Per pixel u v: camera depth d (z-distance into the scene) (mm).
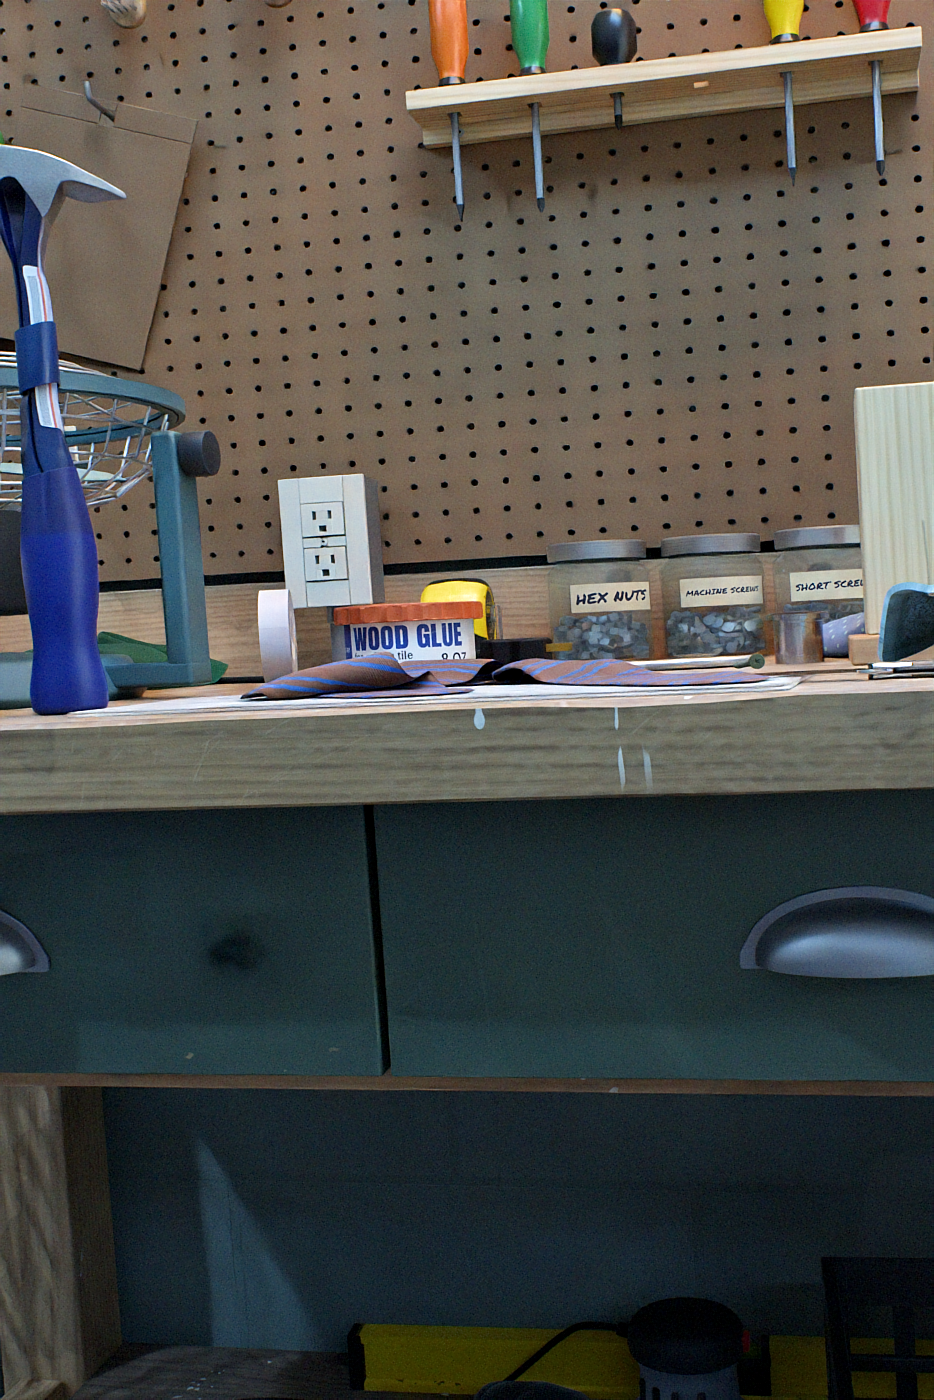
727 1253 1296
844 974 643
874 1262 1041
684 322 1248
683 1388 1076
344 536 1232
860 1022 671
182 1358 1343
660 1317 1102
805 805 669
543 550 1261
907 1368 1044
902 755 606
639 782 628
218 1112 1382
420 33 1251
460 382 1265
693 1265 1303
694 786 623
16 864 748
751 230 1209
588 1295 1324
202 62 1290
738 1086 704
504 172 1245
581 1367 1243
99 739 675
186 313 1308
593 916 691
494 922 701
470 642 959
